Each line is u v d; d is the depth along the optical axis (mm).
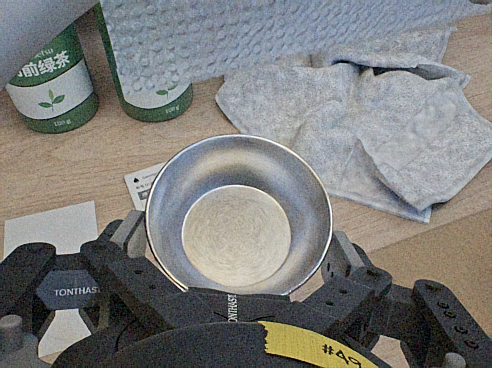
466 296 341
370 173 417
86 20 592
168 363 63
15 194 406
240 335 68
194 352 65
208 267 200
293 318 107
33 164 430
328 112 432
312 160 413
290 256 205
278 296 135
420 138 452
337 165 420
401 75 457
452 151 438
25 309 120
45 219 389
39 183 415
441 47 517
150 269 127
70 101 436
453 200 411
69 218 390
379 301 143
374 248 377
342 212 400
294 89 451
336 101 444
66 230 382
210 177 217
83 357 98
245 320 119
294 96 454
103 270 129
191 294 112
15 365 102
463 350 116
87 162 433
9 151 440
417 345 150
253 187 222
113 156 438
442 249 368
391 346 324
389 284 149
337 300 123
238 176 221
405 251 366
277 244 208
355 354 72
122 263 128
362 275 151
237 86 469
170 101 454
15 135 454
